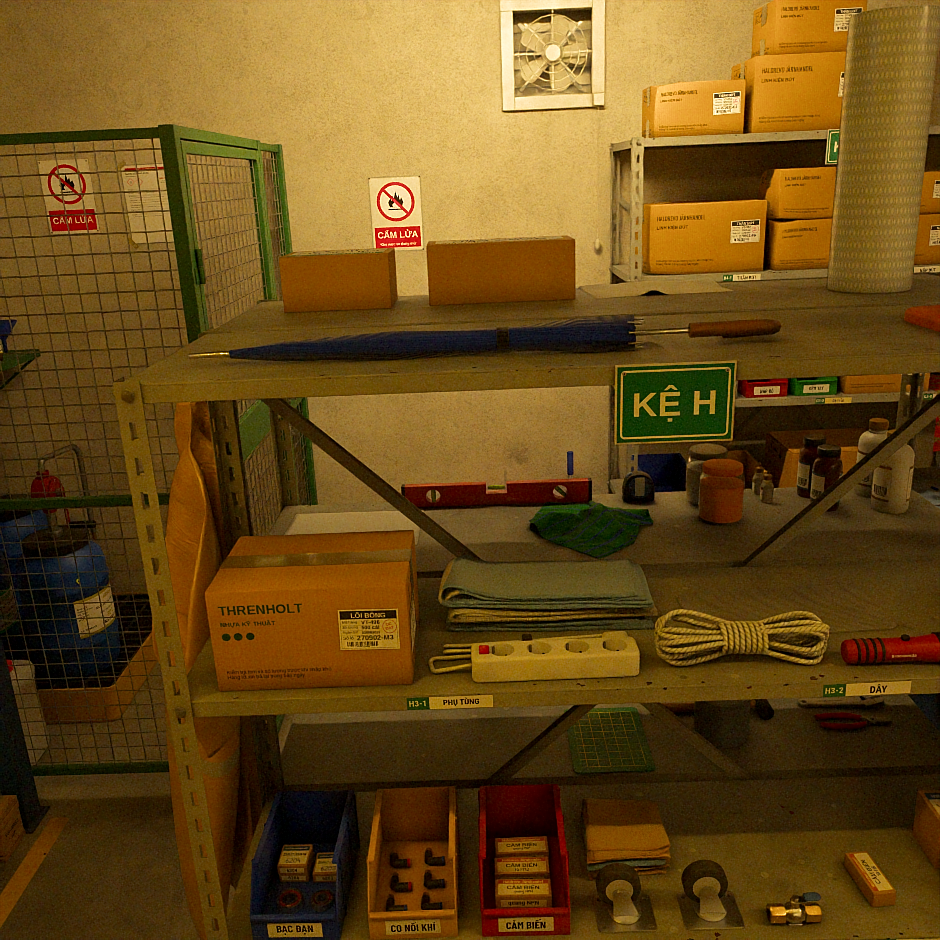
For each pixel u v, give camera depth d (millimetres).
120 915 2374
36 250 3588
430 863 1654
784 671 1349
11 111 3425
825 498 1670
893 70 1586
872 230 1675
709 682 1329
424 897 1569
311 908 1574
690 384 1172
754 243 3077
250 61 3363
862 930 1484
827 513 1953
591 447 3831
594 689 1327
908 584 1609
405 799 1697
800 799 1797
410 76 3375
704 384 1172
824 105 2939
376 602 1313
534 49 3326
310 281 1779
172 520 1625
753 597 1579
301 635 1330
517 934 1502
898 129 1613
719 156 3457
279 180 3435
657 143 2956
